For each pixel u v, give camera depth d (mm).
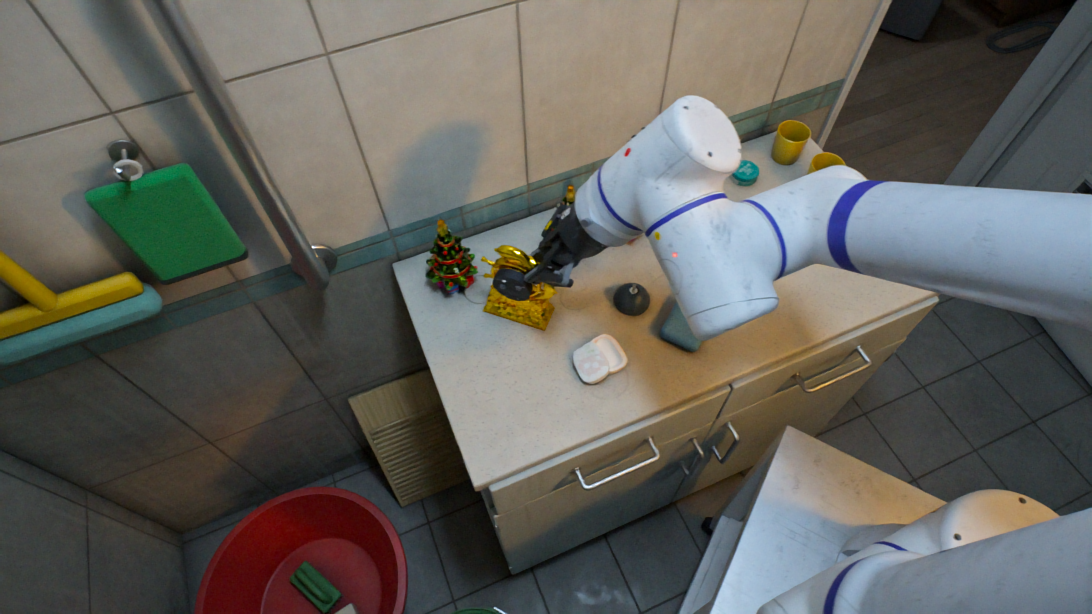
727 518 1425
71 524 1224
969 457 1692
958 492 1644
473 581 1563
